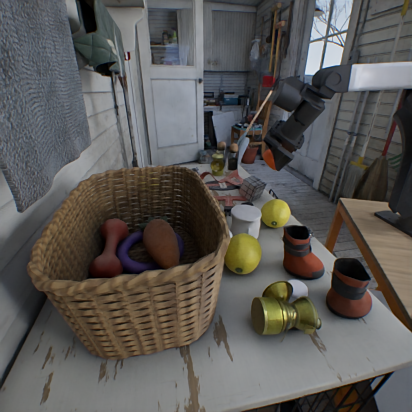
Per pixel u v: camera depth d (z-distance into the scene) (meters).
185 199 0.537
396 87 0.488
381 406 0.542
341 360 0.298
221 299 0.393
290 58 2.607
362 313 0.342
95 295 0.217
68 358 0.303
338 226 0.899
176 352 0.312
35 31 0.216
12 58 0.170
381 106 1.578
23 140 0.188
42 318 0.358
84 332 0.261
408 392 0.566
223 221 0.301
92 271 0.385
